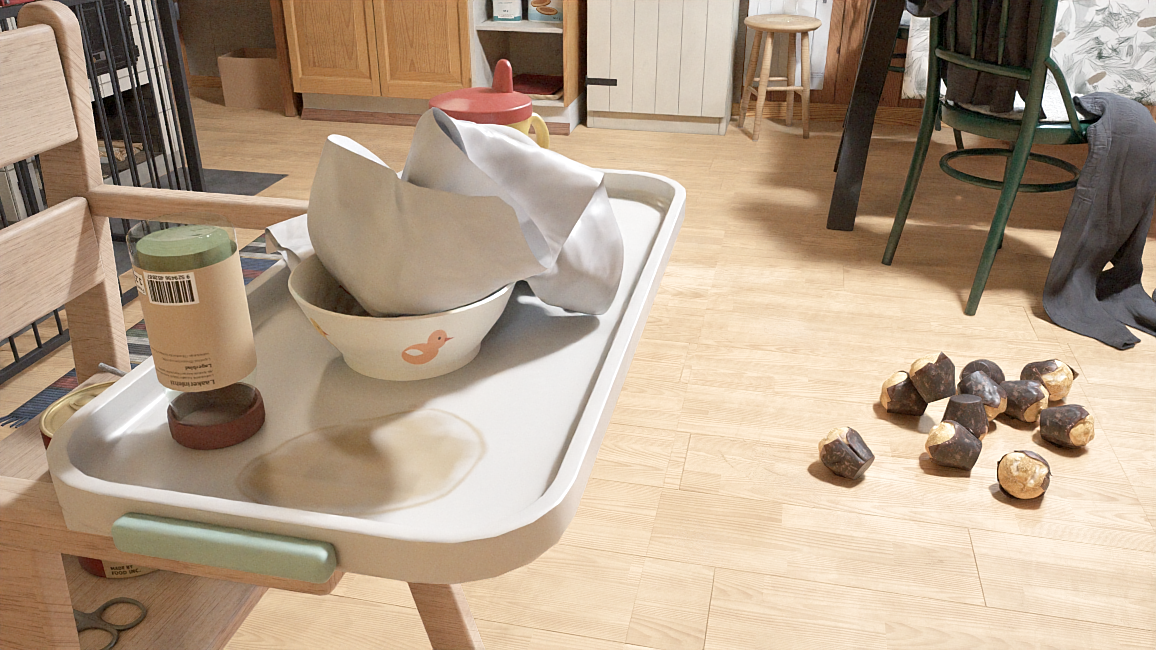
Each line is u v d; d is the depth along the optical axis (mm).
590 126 3961
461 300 438
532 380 486
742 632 1372
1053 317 2289
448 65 3796
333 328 459
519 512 358
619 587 1456
